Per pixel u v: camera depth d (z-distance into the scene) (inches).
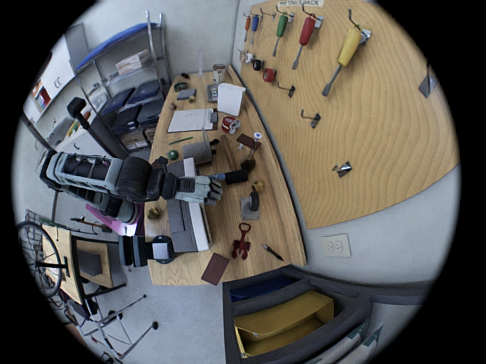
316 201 13.73
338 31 3.56
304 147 14.79
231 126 26.01
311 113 12.12
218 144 26.54
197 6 15.14
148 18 9.47
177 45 29.42
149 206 19.51
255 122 27.00
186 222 13.40
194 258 17.11
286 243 19.47
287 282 16.50
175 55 33.38
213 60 40.33
